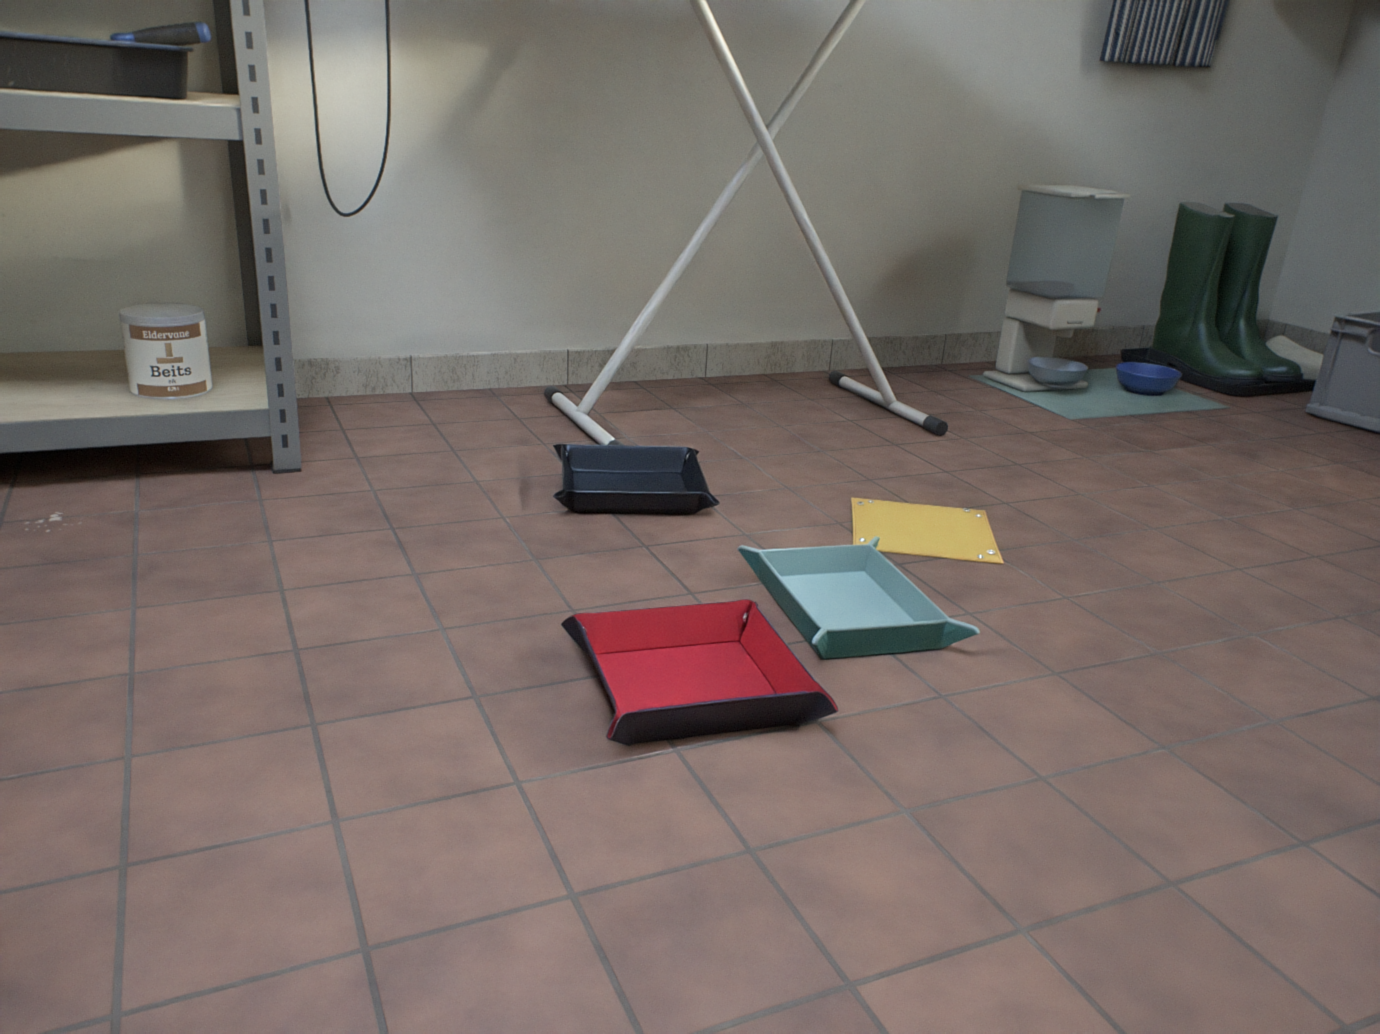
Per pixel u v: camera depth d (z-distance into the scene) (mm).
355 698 1058
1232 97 2639
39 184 1716
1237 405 2352
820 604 1305
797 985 754
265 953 754
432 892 817
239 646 1138
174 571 1293
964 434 2027
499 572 1344
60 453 1638
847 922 814
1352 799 1007
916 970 774
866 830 917
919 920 821
